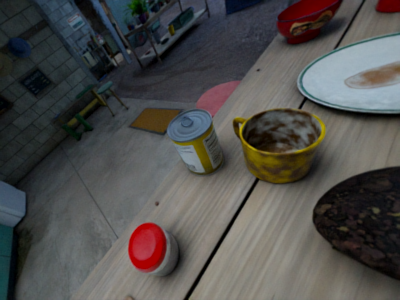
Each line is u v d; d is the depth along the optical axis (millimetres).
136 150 1696
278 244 191
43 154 3009
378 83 245
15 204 1940
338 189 157
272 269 181
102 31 7145
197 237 239
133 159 1622
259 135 261
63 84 2879
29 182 2622
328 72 298
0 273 1274
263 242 199
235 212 235
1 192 1938
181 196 295
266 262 187
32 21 2396
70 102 3035
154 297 218
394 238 112
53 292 1108
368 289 144
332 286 154
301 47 391
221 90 891
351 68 284
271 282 175
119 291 245
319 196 200
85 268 1103
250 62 1695
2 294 1164
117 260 278
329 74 296
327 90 276
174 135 256
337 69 295
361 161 202
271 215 212
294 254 180
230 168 282
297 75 341
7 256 1439
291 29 377
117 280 256
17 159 2781
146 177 1369
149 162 1472
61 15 4243
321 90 279
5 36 2271
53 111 2906
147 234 217
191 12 3438
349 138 224
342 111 251
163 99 2136
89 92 3195
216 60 2104
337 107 240
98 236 1223
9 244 1552
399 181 128
